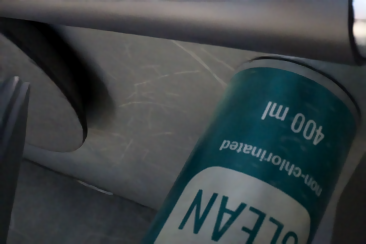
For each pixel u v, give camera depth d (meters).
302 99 0.239
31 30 0.337
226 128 0.242
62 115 0.366
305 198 0.223
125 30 0.142
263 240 0.209
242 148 0.230
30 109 0.388
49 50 0.342
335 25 0.104
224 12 0.118
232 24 0.119
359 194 0.073
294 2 0.108
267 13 0.112
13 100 0.066
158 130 0.376
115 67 0.337
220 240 0.208
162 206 0.238
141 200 0.513
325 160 0.233
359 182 0.074
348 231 0.073
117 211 0.524
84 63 0.353
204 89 0.308
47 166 0.578
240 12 0.116
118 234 0.508
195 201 0.222
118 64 0.333
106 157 0.467
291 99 0.239
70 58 0.357
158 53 0.302
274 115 0.236
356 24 0.103
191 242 0.210
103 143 0.445
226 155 0.231
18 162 0.073
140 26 0.136
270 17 0.112
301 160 0.227
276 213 0.215
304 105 0.238
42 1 0.150
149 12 0.130
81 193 0.549
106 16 0.140
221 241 0.208
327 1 0.104
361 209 0.071
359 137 0.270
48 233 0.529
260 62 0.259
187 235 0.213
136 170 0.456
